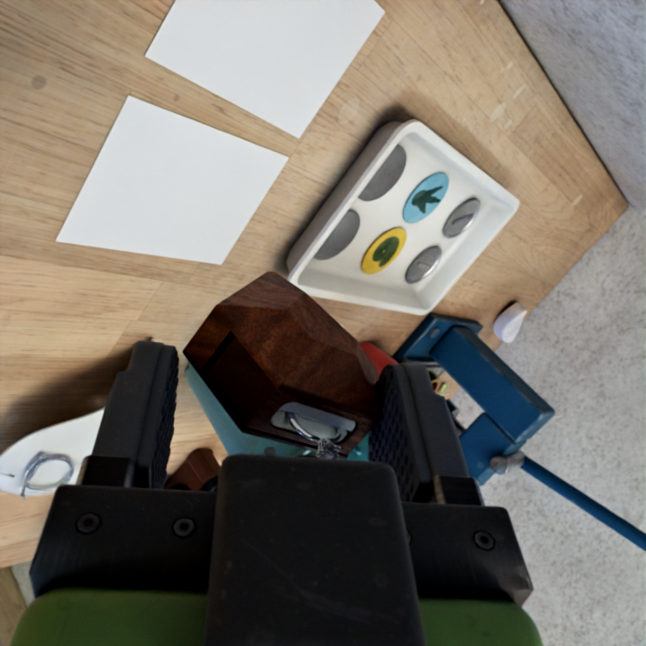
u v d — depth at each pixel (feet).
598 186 3.156
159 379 0.527
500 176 2.391
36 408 1.642
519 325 3.712
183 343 1.853
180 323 1.776
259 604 0.293
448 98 1.827
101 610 0.346
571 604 3.796
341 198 1.734
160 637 0.340
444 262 2.560
